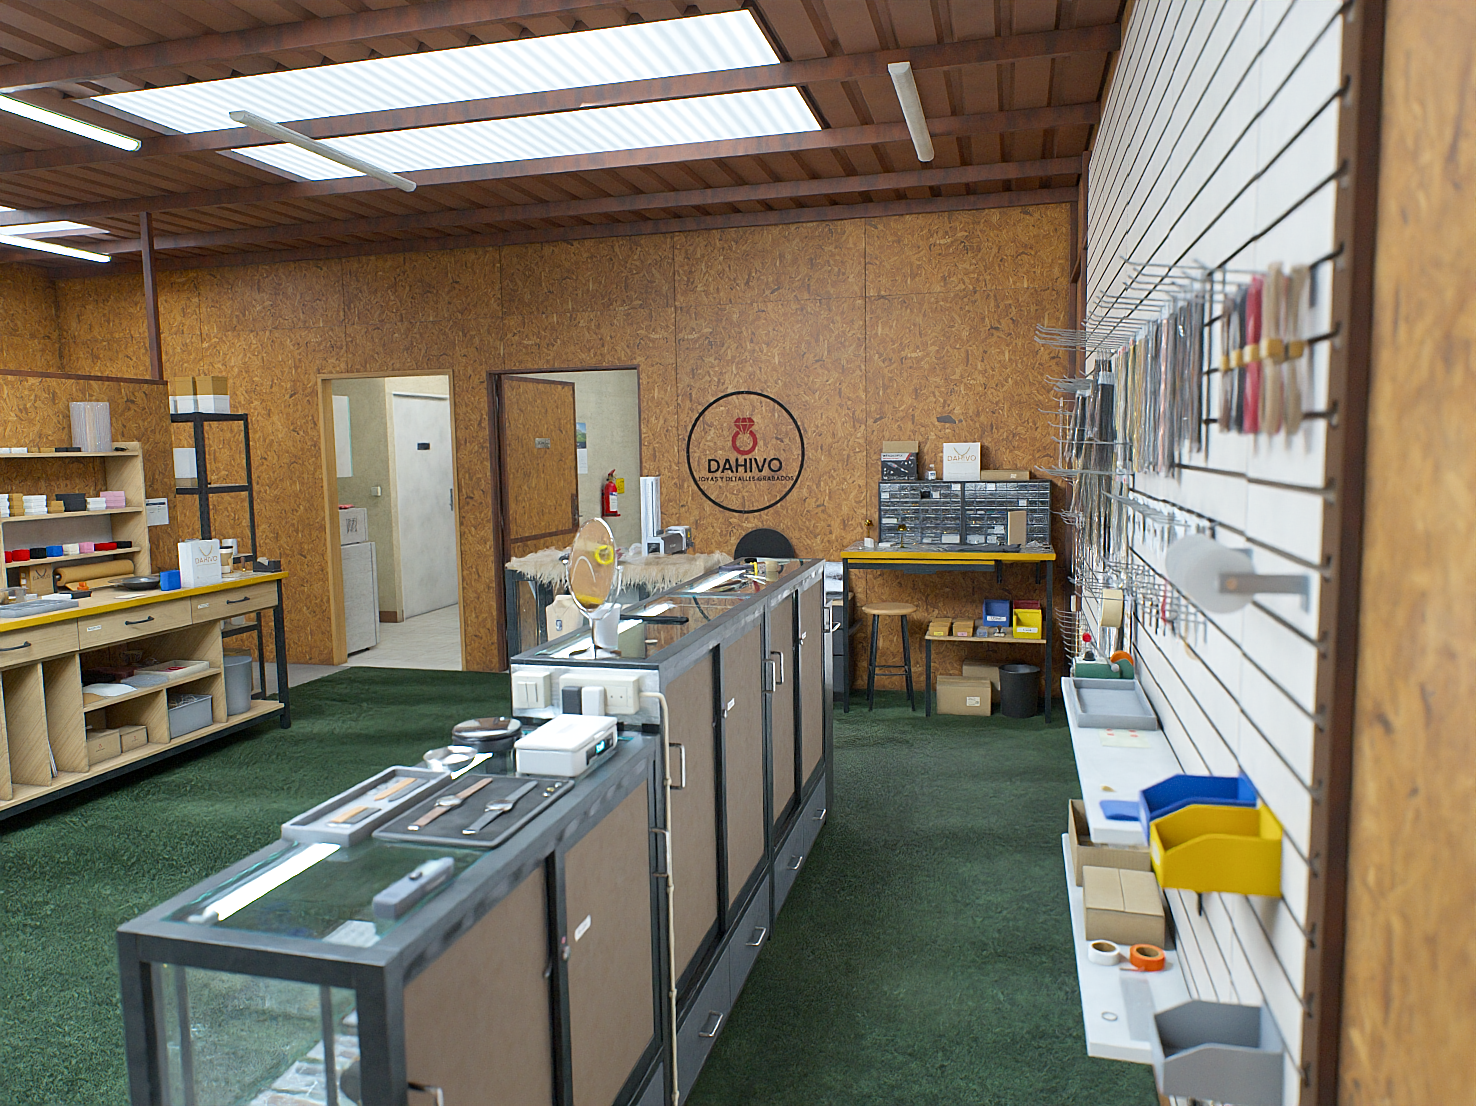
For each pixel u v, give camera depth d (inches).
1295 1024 44.36
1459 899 32.06
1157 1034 49.59
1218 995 60.61
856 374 247.49
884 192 230.86
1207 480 65.52
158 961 51.77
